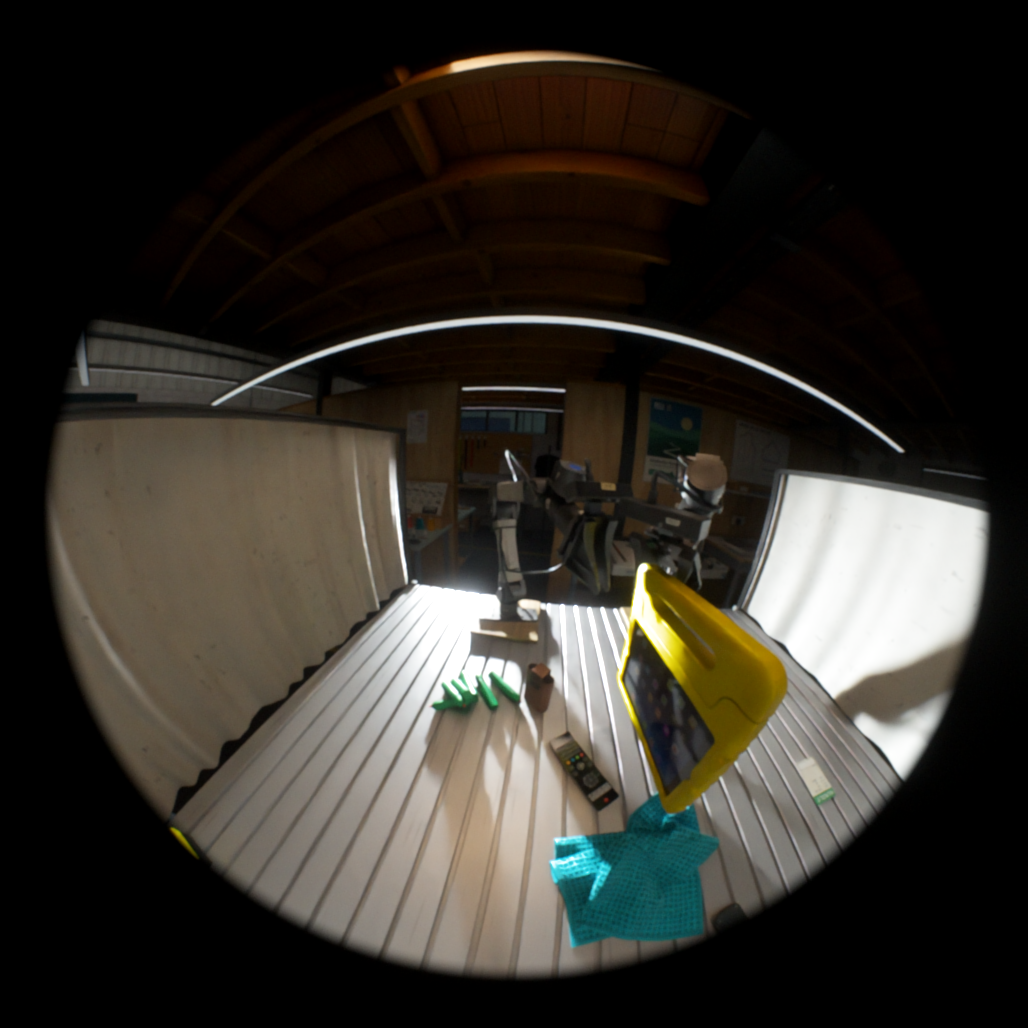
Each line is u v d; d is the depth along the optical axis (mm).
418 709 397
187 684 123
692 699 162
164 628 116
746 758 218
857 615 252
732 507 1698
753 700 95
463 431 4346
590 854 130
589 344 1710
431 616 733
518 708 442
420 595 845
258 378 1278
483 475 4510
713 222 317
